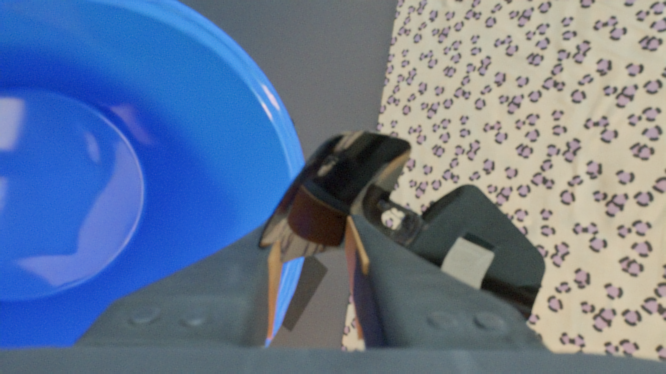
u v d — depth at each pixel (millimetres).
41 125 388
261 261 86
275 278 97
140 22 227
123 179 448
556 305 521
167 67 286
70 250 413
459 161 655
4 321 330
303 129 651
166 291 67
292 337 659
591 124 532
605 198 505
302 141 651
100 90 368
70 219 411
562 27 581
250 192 336
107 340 54
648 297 457
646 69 499
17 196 377
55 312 367
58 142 400
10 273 376
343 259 741
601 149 519
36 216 389
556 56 579
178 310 62
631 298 468
